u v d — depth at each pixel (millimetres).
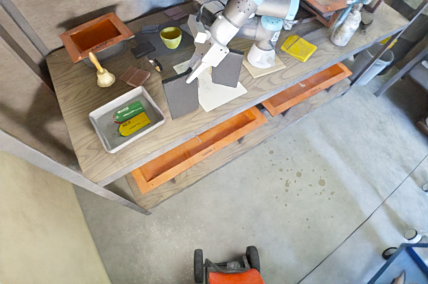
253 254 1201
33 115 1037
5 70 787
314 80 1794
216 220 1460
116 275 1277
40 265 792
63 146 1360
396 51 1856
